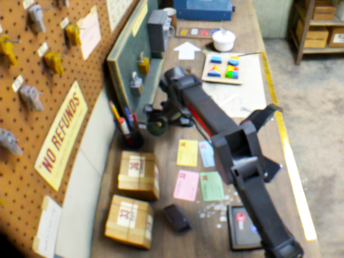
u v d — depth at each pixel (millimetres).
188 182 618
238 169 415
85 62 549
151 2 1085
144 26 977
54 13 410
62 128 387
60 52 430
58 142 357
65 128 399
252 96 1009
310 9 2399
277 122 897
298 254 401
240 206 566
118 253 341
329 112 2106
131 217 413
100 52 650
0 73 230
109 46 723
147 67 902
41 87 342
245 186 406
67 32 449
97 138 588
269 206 412
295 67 2650
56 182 301
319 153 1700
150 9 1072
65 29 455
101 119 642
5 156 189
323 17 2559
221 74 1088
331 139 1831
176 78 609
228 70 1082
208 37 1336
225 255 422
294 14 2937
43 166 280
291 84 2403
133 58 823
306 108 2132
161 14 1093
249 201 400
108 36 717
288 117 2018
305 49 2660
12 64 250
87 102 535
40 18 336
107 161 604
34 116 301
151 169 565
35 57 335
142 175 538
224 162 402
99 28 648
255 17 1620
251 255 431
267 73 1152
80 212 364
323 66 2713
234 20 1553
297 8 2766
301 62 2739
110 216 394
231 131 434
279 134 847
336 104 2203
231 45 1260
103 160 593
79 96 492
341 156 1678
